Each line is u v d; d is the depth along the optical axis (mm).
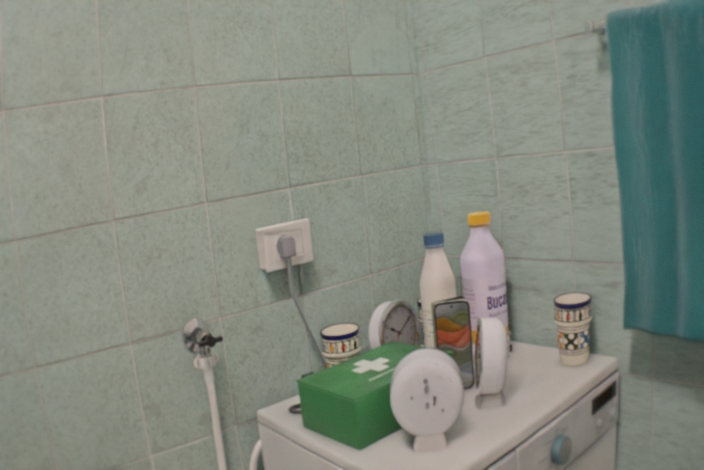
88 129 1063
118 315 1101
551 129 1249
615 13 989
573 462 1063
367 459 945
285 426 1122
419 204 1564
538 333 1348
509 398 1080
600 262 1190
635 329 1130
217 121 1227
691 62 871
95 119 1071
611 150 1132
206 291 1214
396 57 1517
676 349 1051
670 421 1071
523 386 1120
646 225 993
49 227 1019
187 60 1184
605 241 1171
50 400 1014
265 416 1185
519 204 1351
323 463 1019
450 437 972
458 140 1481
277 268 1270
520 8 1265
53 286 1023
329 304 1397
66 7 1026
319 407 1050
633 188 1009
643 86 953
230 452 1242
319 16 1376
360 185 1449
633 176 1006
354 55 1437
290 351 1334
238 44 1253
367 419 985
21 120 982
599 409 1105
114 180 1097
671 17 888
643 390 1123
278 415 1177
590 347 1230
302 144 1351
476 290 1295
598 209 1177
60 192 1032
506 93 1337
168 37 1157
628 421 1159
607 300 1182
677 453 1058
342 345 1208
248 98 1269
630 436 1157
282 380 1321
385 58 1495
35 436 992
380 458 941
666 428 1079
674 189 947
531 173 1311
